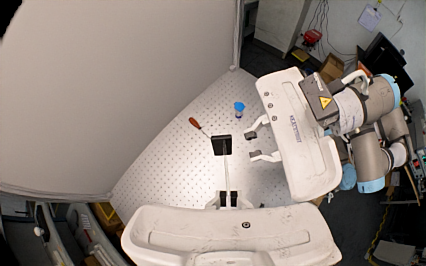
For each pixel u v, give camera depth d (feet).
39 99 0.313
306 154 0.513
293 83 0.593
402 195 2.973
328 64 4.099
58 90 0.452
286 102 0.596
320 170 0.475
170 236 0.306
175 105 1.876
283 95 0.609
